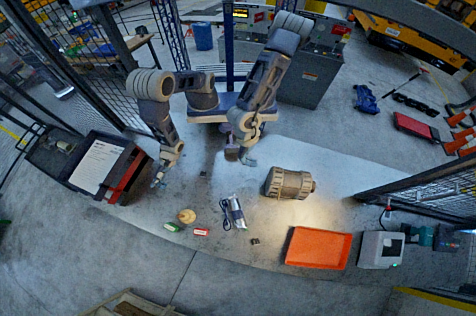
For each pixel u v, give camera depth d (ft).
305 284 4.312
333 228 2.480
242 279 4.516
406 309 2.676
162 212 2.692
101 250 4.885
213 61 9.605
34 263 4.312
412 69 10.271
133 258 4.816
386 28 7.289
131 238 5.152
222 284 4.445
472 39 0.269
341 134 6.932
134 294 4.175
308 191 2.315
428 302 2.230
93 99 2.457
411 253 2.086
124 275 4.498
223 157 3.139
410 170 6.003
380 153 6.452
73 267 4.465
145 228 2.561
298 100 7.292
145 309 3.658
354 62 9.913
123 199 2.623
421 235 1.859
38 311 3.191
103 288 4.185
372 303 3.627
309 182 2.326
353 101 7.917
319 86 6.126
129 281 4.402
